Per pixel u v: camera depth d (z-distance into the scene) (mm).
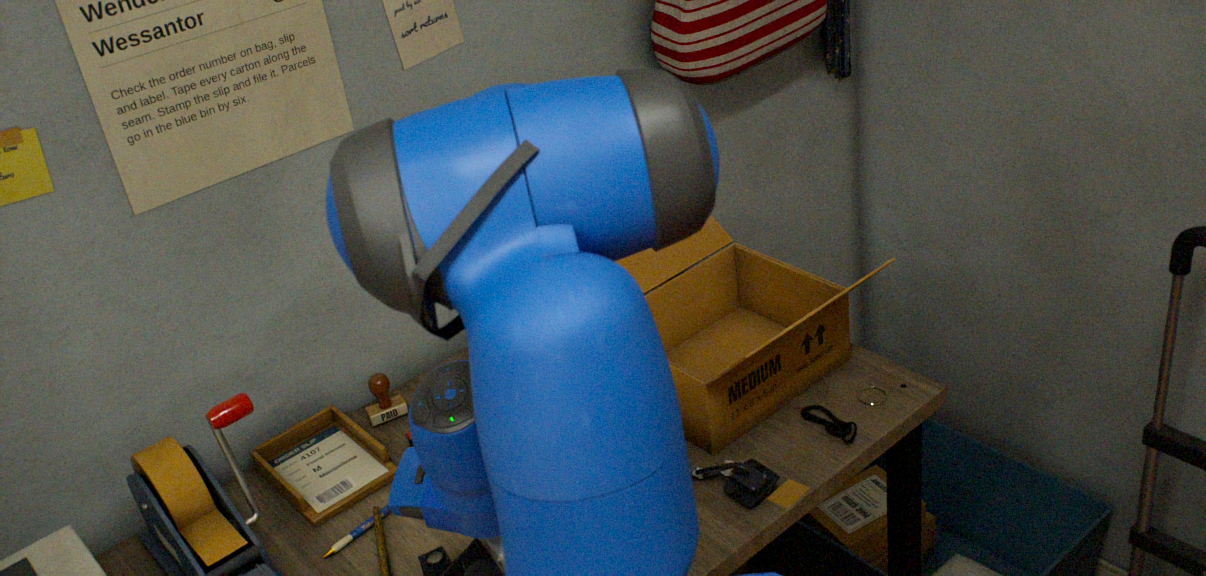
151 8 1301
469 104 621
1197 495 2007
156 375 1454
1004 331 2179
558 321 555
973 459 2335
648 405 581
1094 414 2102
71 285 1347
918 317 2340
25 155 1266
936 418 2433
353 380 1655
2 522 1387
